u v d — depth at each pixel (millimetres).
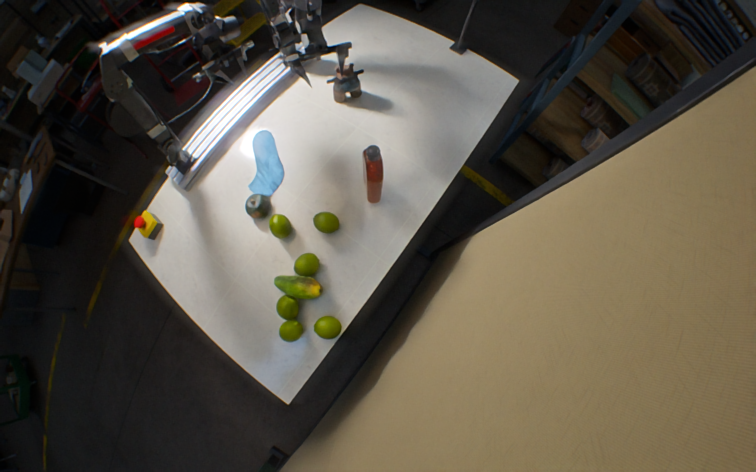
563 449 119
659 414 72
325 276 673
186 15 318
